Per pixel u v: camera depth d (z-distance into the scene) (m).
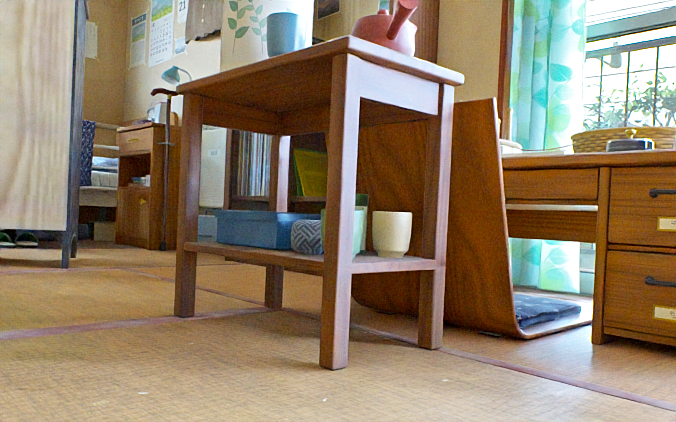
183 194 1.094
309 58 0.812
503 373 0.803
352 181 0.781
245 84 0.994
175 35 3.549
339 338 0.777
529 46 1.796
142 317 1.087
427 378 0.761
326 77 0.916
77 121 1.973
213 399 0.640
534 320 1.132
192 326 1.029
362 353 0.883
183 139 1.099
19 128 1.762
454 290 1.059
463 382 0.750
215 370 0.755
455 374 0.787
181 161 1.103
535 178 1.114
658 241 0.949
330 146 0.784
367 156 1.127
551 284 1.682
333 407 0.631
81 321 1.025
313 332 1.010
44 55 1.780
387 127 1.073
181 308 1.093
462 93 1.956
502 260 0.970
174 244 2.804
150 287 1.489
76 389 0.653
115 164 3.381
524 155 1.132
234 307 1.243
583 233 1.492
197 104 1.096
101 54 3.993
